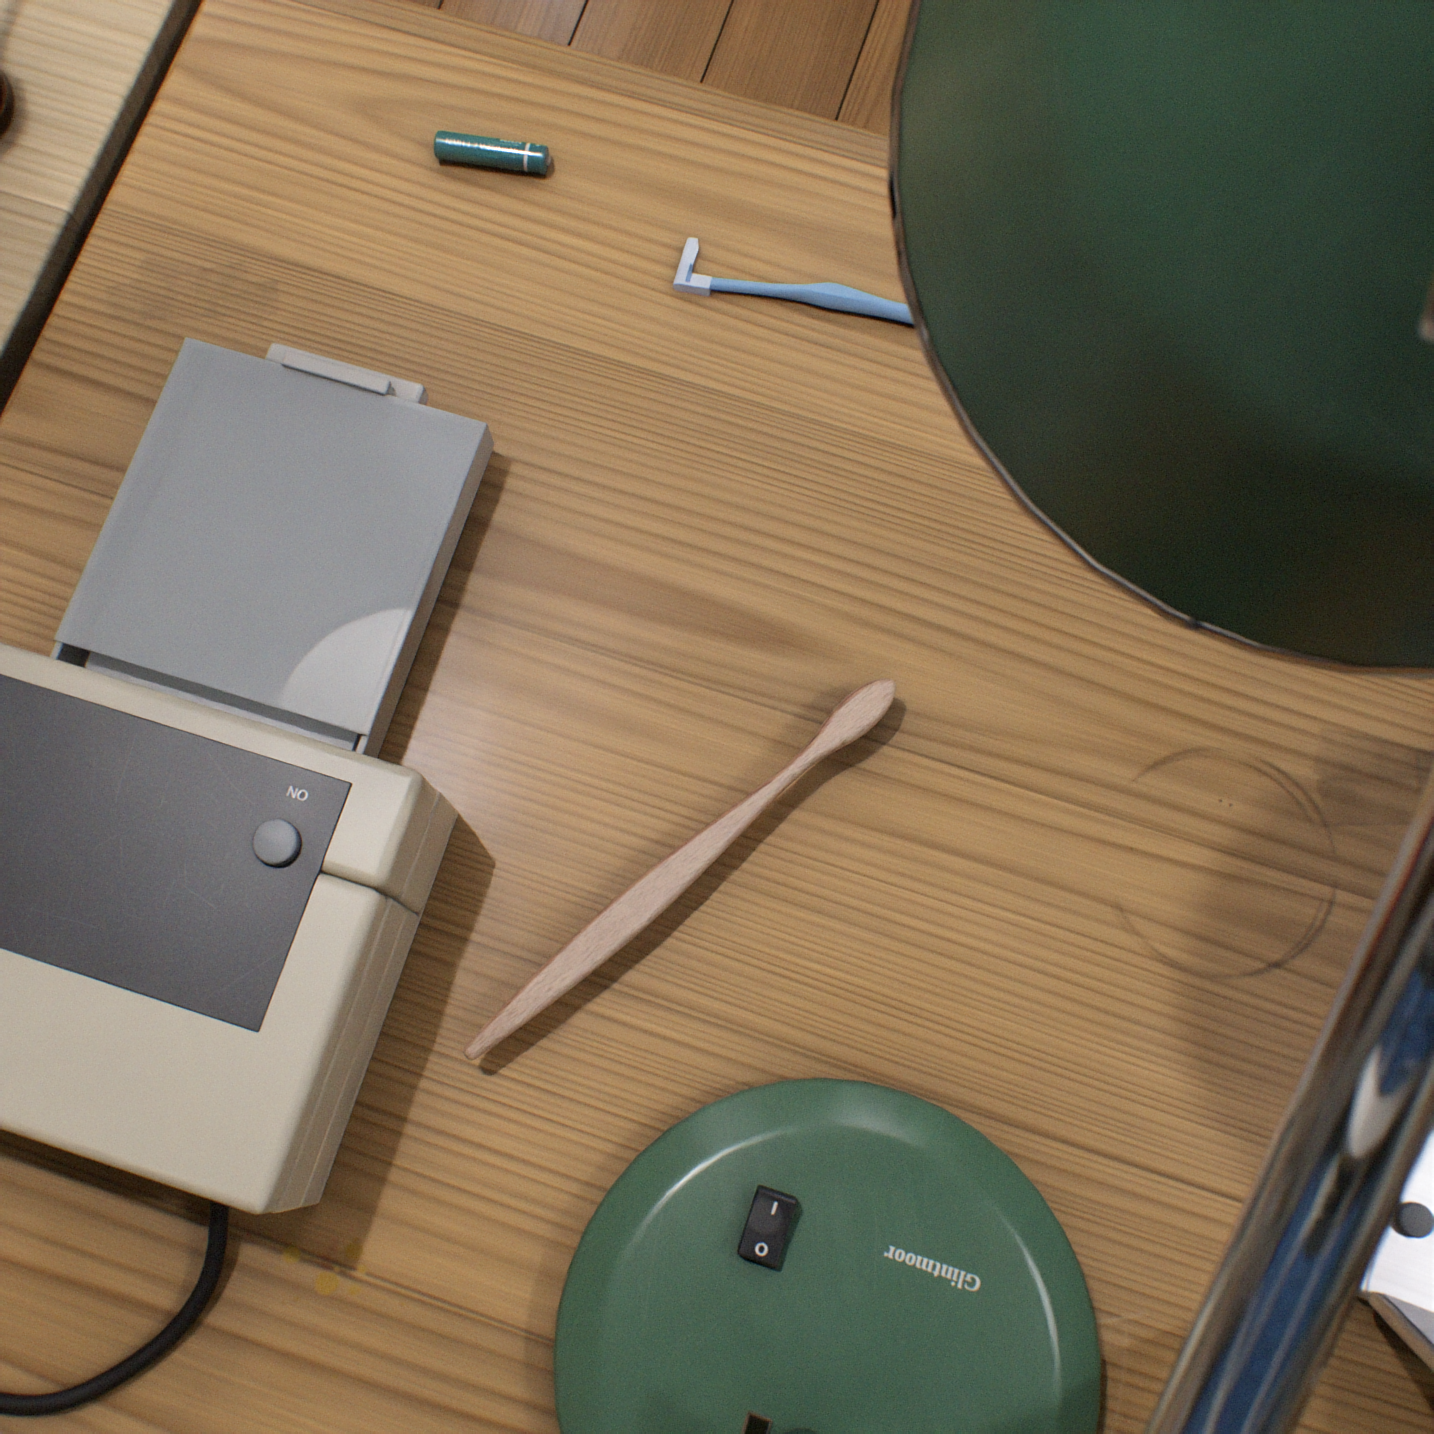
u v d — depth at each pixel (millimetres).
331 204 591
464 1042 510
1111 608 546
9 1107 442
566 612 548
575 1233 494
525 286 582
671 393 570
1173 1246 491
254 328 578
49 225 590
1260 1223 135
